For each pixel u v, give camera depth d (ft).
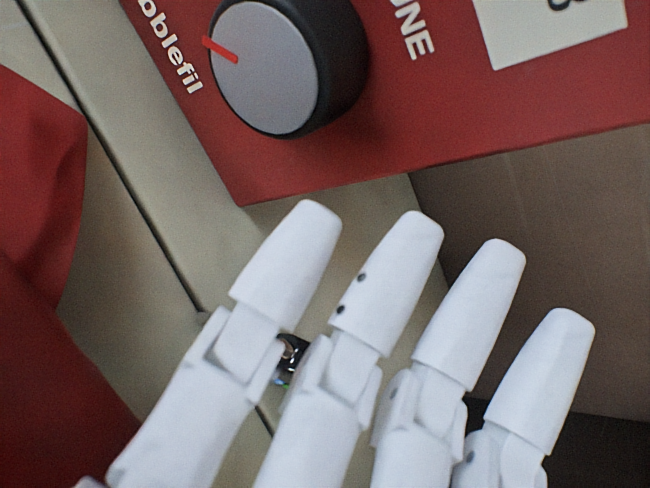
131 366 0.475
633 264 0.771
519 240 0.861
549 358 0.328
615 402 0.925
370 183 0.798
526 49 0.315
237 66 0.373
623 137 0.686
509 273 0.339
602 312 0.843
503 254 0.341
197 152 0.550
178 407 0.238
